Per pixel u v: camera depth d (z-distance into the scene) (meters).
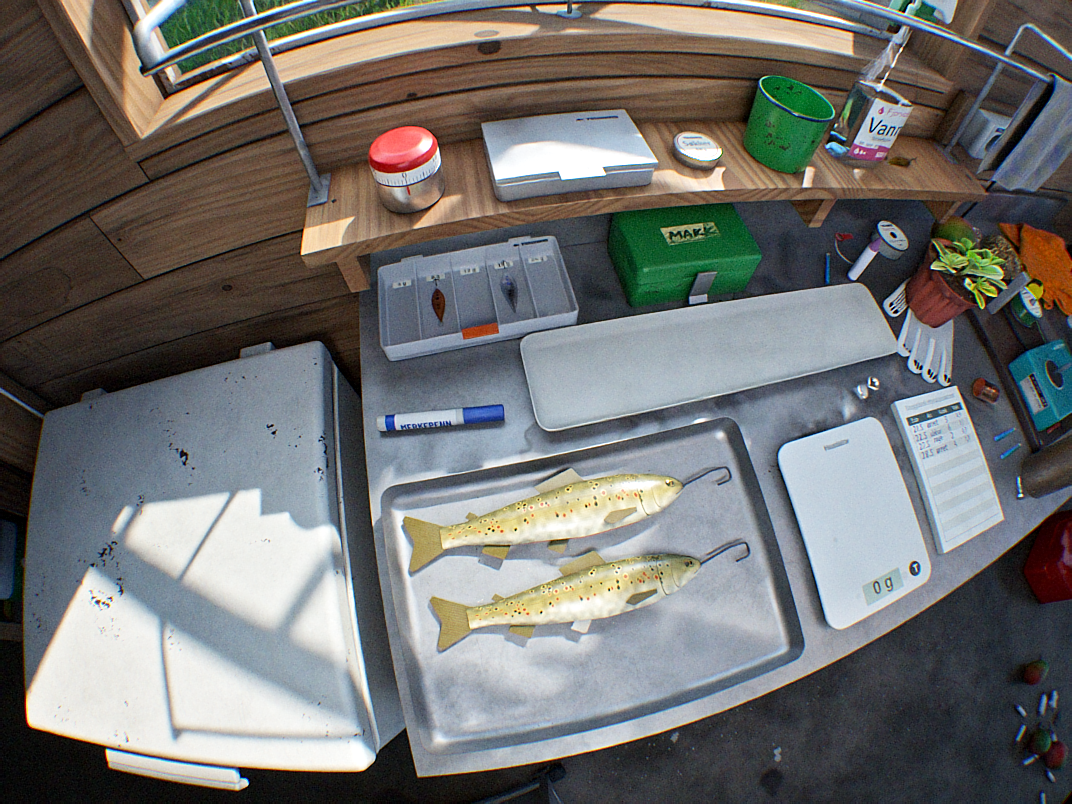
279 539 0.486
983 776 0.802
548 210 0.416
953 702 0.962
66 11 0.191
